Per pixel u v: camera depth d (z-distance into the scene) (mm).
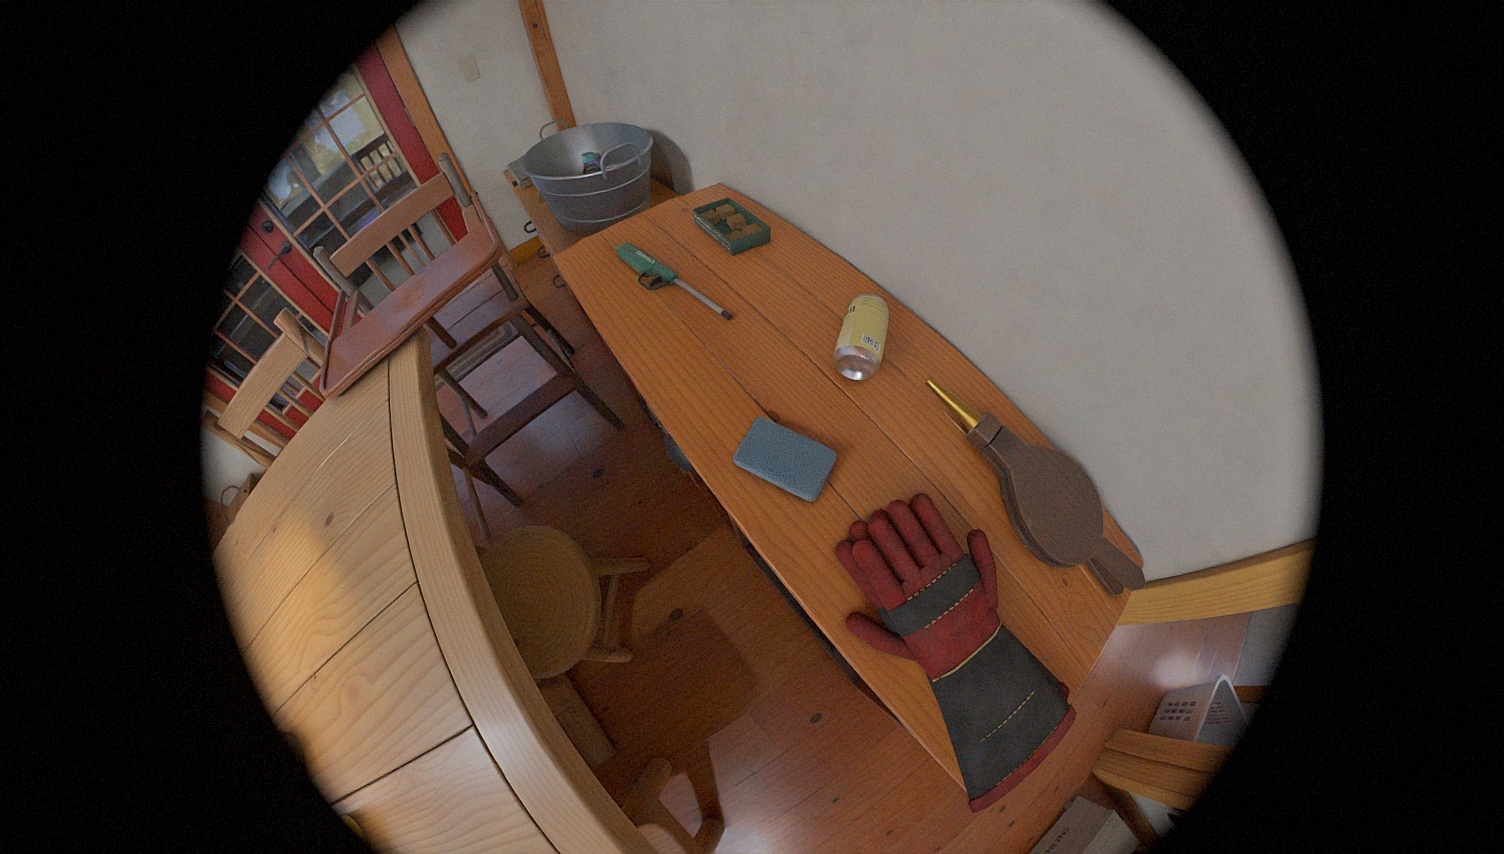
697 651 935
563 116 1160
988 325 454
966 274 434
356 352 421
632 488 1142
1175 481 290
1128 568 319
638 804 564
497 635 300
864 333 434
